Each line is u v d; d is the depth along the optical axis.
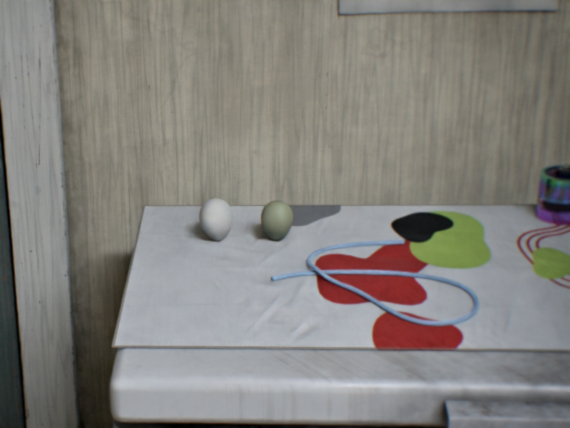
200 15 1.890
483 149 1.940
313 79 1.916
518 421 1.339
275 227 1.699
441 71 1.898
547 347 1.433
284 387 1.385
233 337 1.475
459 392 1.371
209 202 1.710
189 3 1.885
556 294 1.553
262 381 1.388
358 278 1.611
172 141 1.970
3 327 2.092
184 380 1.395
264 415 1.398
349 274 1.622
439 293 1.565
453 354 1.426
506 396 1.367
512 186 1.959
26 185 1.983
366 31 1.882
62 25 1.911
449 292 1.566
